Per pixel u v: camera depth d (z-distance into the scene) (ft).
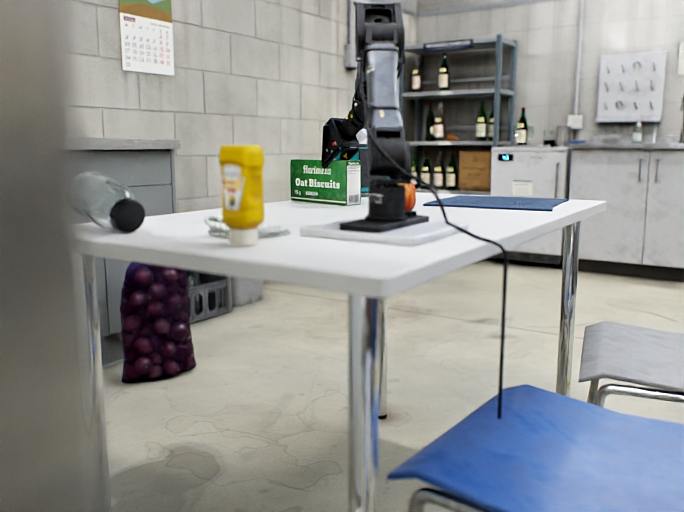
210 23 11.787
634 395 4.104
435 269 2.704
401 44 3.824
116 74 10.199
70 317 0.607
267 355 8.967
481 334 9.974
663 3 15.023
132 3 10.316
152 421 6.820
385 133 3.488
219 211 4.679
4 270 0.549
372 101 3.591
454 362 8.684
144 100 10.698
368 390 2.678
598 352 4.580
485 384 7.885
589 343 4.885
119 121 10.323
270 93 13.367
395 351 9.146
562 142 15.380
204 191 12.032
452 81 17.995
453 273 14.734
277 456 6.055
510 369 8.414
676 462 2.996
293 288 13.173
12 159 0.547
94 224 3.904
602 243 14.421
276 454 6.094
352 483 2.765
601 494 2.747
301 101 14.272
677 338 5.004
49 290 0.586
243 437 6.448
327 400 7.386
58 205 0.586
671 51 15.066
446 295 12.569
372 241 3.174
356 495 2.759
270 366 8.521
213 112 12.047
